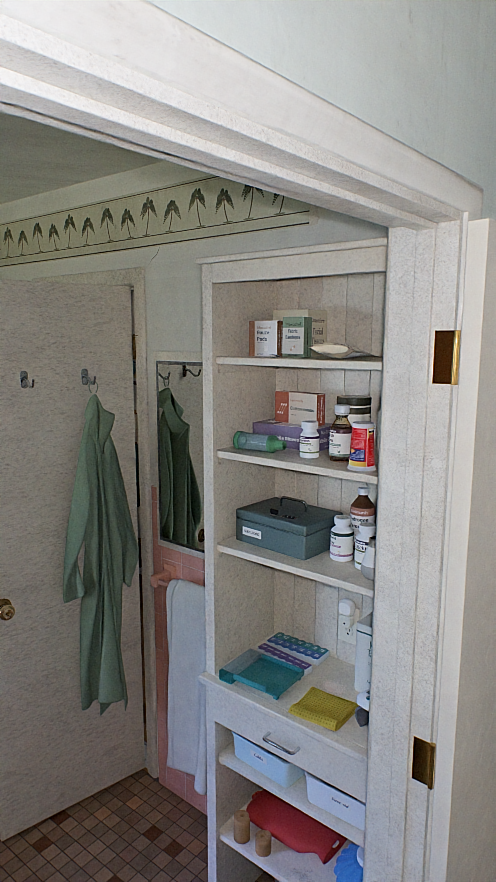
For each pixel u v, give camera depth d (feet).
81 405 7.212
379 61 2.400
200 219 6.601
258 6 1.829
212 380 5.290
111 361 7.390
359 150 2.289
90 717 7.847
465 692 3.605
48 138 6.062
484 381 3.282
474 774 3.853
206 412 5.377
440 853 3.752
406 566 3.618
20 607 7.048
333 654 6.068
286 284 5.862
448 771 3.642
